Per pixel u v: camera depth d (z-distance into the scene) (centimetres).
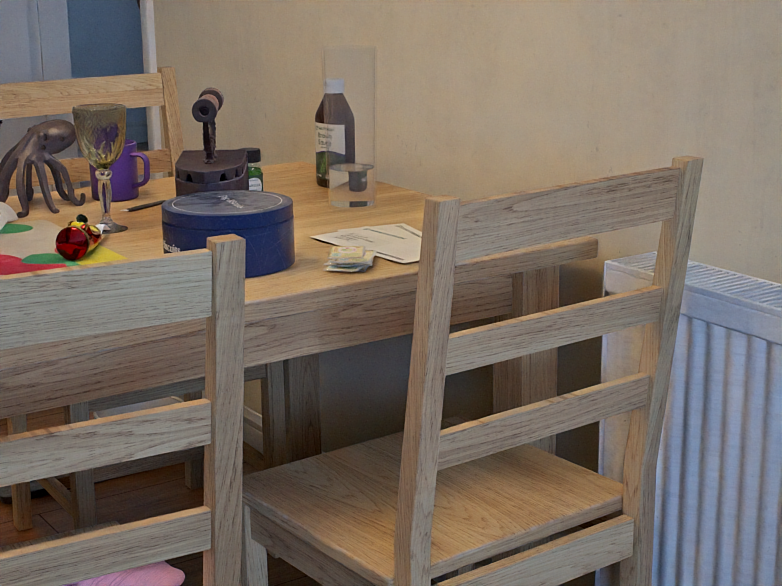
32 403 164.5
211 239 127.9
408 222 214.1
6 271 185.8
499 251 152.9
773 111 176.1
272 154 289.1
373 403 271.0
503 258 192.4
